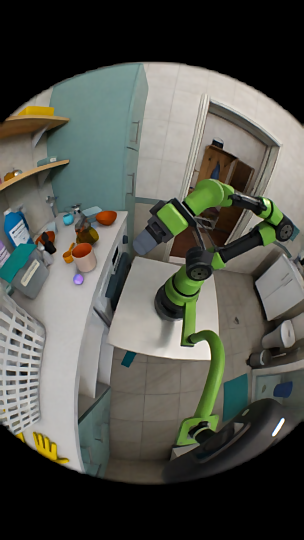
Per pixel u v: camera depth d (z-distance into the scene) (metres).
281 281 1.023
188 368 0.918
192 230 2.432
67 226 0.587
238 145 1.068
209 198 0.172
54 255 0.441
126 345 0.410
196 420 0.074
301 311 0.752
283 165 0.359
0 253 0.230
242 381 0.755
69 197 0.625
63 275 0.387
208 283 0.644
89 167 0.481
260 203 0.145
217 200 0.167
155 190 0.979
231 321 1.264
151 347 0.417
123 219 0.667
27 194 0.351
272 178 0.553
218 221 2.455
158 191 0.985
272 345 0.840
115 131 0.317
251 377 0.767
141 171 0.831
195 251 0.313
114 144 0.385
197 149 0.603
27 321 0.177
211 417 0.074
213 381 0.118
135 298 0.541
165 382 0.822
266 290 1.297
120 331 0.442
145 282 0.601
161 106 0.295
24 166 0.219
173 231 0.196
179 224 0.188
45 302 0.310
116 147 0.402
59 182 0.518
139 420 0.532
